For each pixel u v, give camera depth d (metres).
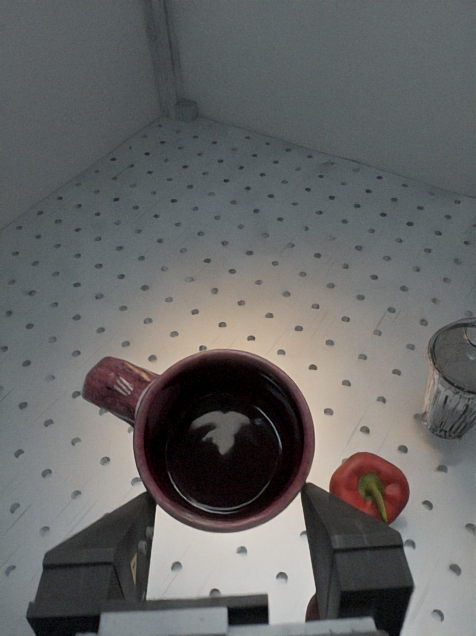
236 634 0.163
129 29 1.023
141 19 1.039
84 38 0.943
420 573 0.546
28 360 0.757
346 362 0.728
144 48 1.077
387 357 0.731
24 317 0.812
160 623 0.162
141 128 1.167
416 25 0.815
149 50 1.092
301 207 0.959
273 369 0.272
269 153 1.081
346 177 1.014
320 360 0.733
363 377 0.711
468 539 0.566
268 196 0.991
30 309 0.823
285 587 0.544
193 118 1.181
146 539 0.245
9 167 0.920
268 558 0.564
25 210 0.987
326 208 0.954
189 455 0.352
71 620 0.167
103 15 0.958
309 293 0.817
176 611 0.165
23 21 0.831
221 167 1.056
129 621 0.163
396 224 0.916
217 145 1.111
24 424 0.687
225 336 0.769
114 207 0.986
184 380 0.298
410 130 0.937
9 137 0.896
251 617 0.169
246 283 0.838
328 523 0.201
